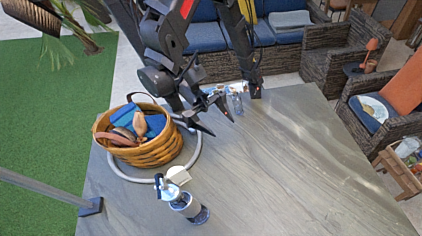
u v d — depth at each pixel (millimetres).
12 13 256
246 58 596
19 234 1343
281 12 2269
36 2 259
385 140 1443
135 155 516
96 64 2374
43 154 1688
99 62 2415
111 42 2641
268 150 647
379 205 565
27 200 1477
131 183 558
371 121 1484
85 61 2409
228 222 515
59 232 1372
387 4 1911
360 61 1829
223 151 635
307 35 2007
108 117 552
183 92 441
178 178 534
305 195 569
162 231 494
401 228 533
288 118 731
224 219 519
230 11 464
